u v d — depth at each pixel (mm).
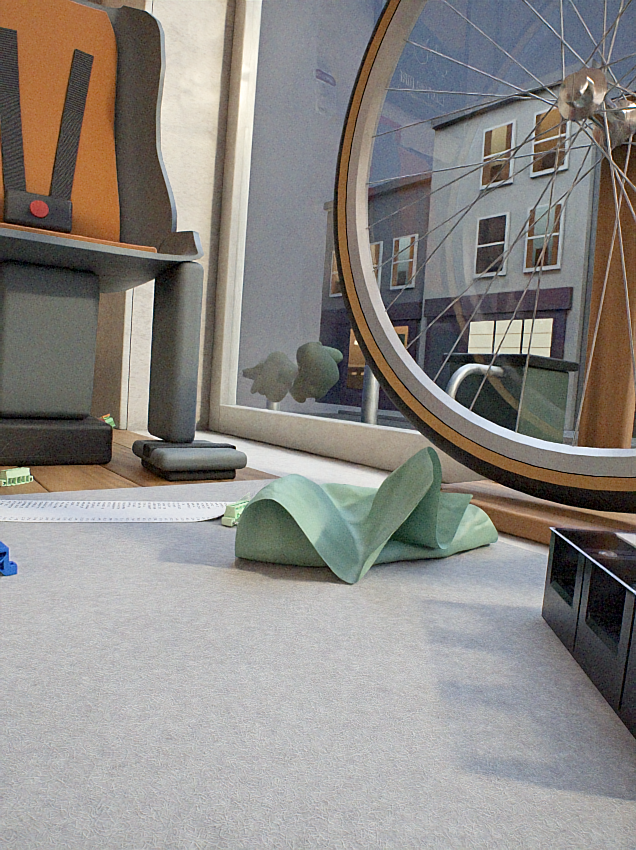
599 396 505
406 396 603
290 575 313
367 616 264
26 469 520
